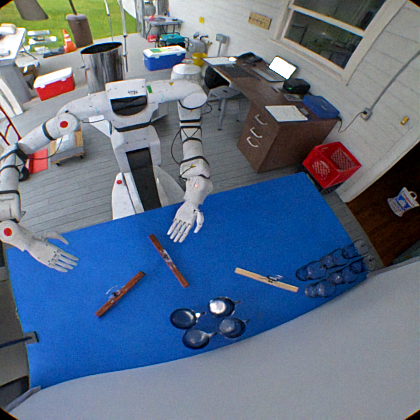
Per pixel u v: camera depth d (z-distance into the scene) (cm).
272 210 119.0
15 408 55.3
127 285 91.4
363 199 230.1
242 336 87.0
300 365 38.3
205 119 267.7
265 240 110.4
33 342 72.1
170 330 86.2
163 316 89.1
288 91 193.1
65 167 218.0
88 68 155.7
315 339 52.3
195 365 64.5
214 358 68.4
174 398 37.7
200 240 107.8
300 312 93.6
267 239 110.8
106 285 93.2
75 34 372.5
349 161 192.5
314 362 36.9
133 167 113.4
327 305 88.8
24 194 198.0
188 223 95.2
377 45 113.8
